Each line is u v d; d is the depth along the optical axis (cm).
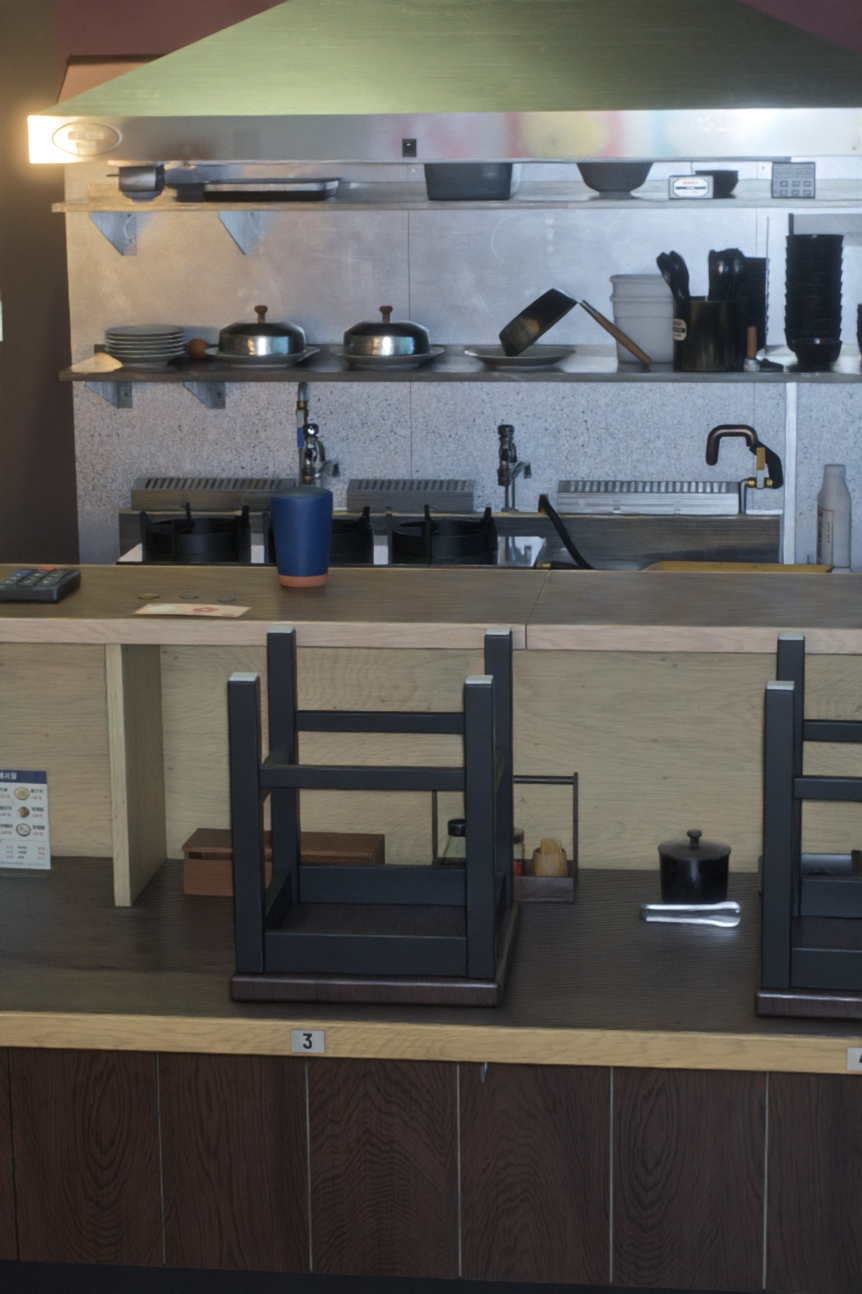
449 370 533.3
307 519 370.9
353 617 353.3
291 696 347.3
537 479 562.9
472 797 318.6
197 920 358.2
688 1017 319.3
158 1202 398.2
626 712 374.2
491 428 561.9
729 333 524.9
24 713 385.0
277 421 567.0
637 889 369.4
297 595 368.6
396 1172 392.6
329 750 380.6
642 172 522.3
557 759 376.8
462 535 532.3
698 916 353.8
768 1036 312.7
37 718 384.9
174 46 553.5
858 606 356.5
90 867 382.8
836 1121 382.8
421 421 563.4
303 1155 393.8
